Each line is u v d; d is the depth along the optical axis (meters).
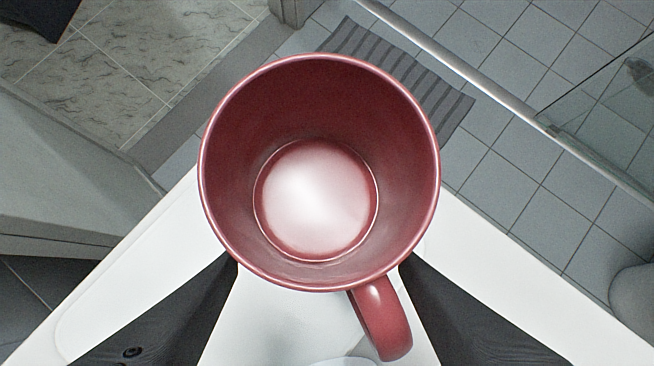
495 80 1.239
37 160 0.493
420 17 1.295
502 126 1.196
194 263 0.242
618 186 1.155
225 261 0.123
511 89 1.232
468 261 0.251
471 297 0.096
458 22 1.294
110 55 1.219
